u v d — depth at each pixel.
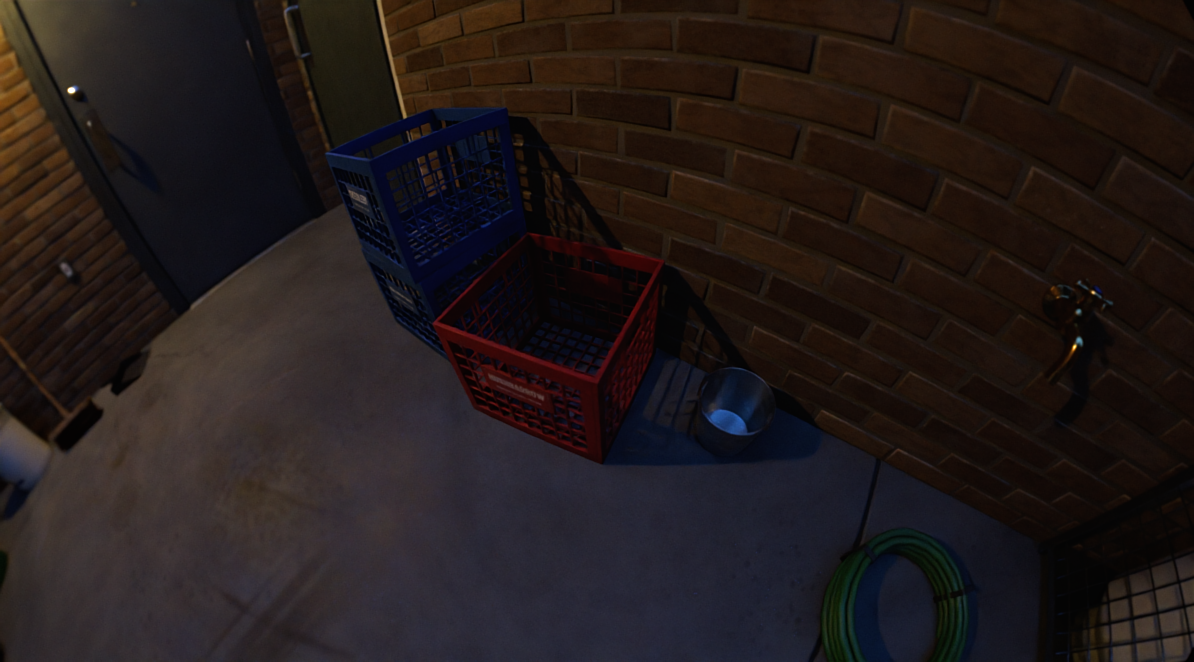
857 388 0.605
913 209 0.376
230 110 1.114
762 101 0.432
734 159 0.522
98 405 0.777
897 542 0.462
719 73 0.441
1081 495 0.295
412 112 0.955
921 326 0.453
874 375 0.564
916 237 0.392
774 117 0.439
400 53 0.811
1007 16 0.153
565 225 0.874
